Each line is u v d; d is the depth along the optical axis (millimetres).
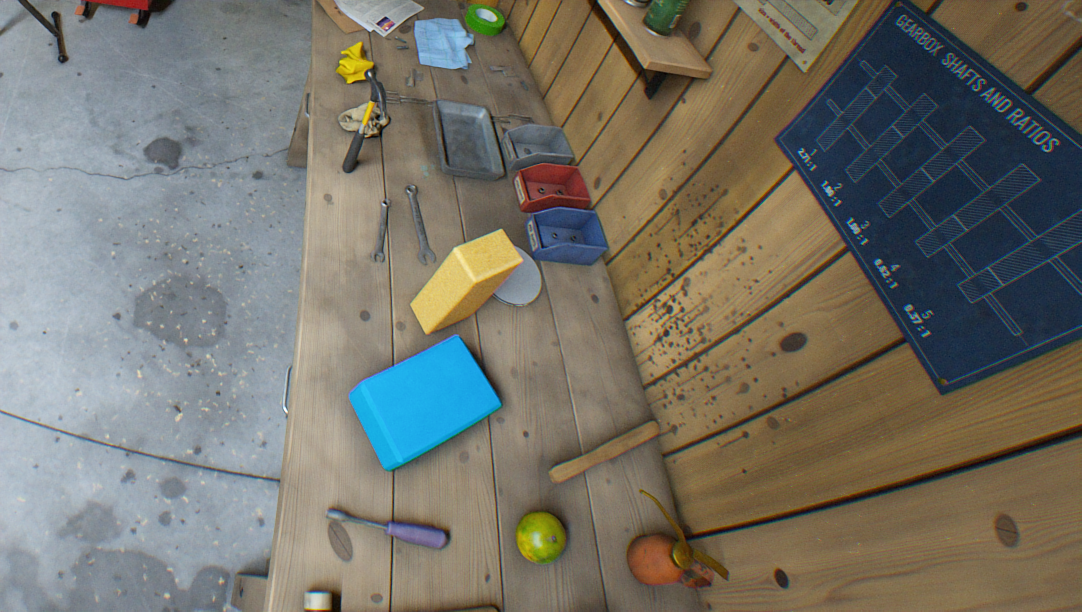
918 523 239
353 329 898
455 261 792
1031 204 232
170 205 2111
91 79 2705
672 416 641
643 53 804
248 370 1565
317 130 1321
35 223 2009
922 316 311
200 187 2188
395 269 1000
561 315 879
